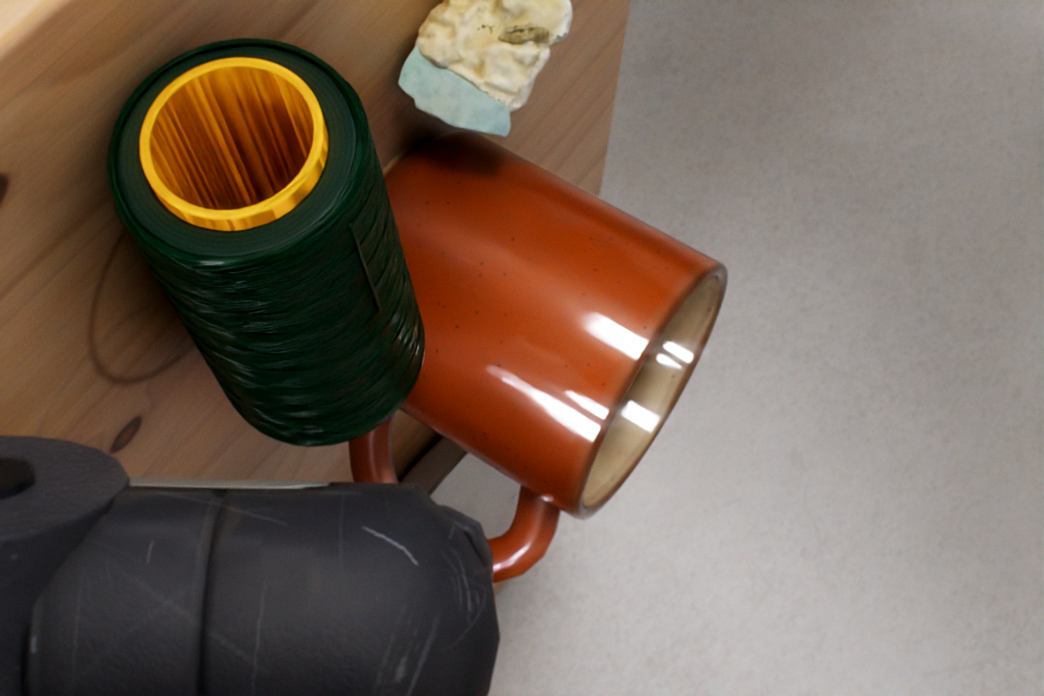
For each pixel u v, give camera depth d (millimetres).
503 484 700
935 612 926
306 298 330
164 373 404
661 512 949
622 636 905
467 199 448
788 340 1021
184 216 313
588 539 936
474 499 670
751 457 973
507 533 479
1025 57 1169
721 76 1138
